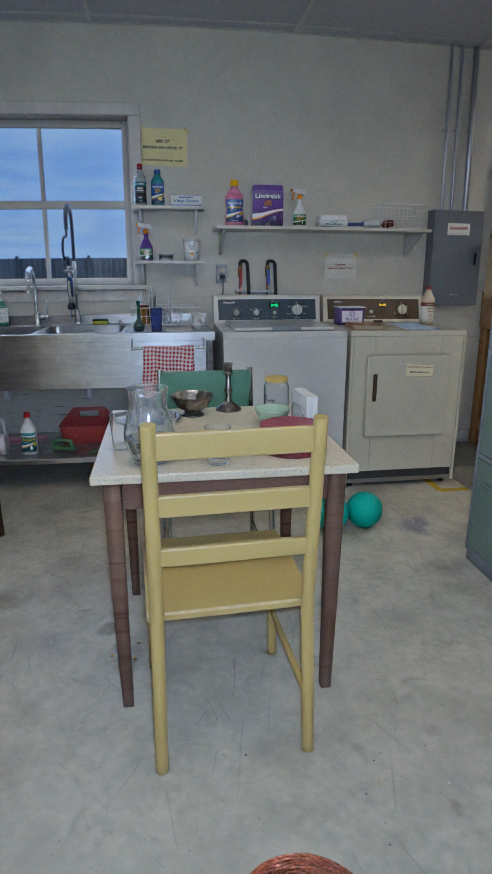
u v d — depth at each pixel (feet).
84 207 11.739
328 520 5.174
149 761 4.830
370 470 11.067
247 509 4.170
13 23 10.343
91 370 10.290
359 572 7.964
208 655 6.223
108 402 12.617
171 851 4.037
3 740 5.019
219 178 11.658
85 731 5.147
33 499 10.485
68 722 5.249
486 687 5.699
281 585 4.842
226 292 12.324
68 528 9.307
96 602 7.218
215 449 3.945
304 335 10.135
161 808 4.385
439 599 7.286
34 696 5.573
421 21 10.449
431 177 12.257
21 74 10.608
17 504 10.254
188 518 9.712
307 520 4.331
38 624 6.744
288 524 7.406
